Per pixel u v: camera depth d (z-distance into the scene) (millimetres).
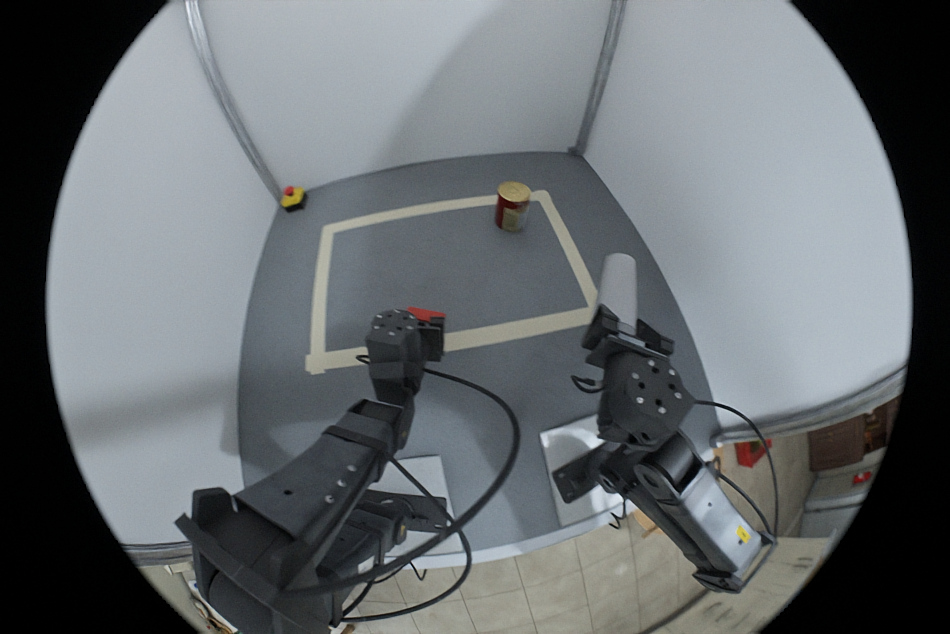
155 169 186
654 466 208
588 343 342
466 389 487
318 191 761
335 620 68
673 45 285
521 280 600
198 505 53
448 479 407
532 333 541
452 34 437
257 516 84
